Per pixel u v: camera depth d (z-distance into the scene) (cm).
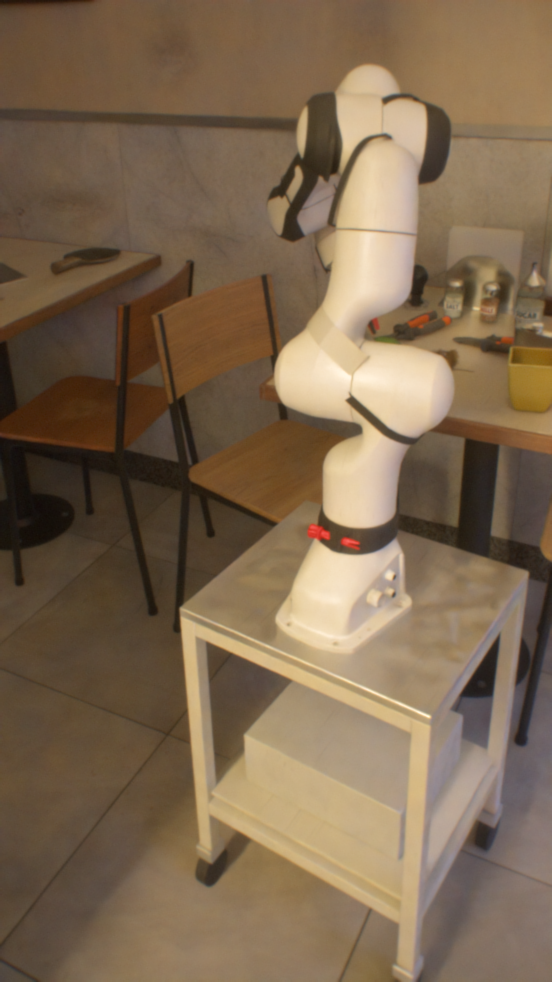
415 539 149.9
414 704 115.8
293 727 150.6
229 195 237.0
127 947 152.1
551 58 187.2
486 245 195.7
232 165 233.0
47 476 301.4
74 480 298.3
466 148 203.0
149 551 259.0
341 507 126.5
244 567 144.5
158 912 157.6
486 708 198.6
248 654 130.5
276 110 221.0
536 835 168.9
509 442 148.6
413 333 184.3
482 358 175.8
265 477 199.8
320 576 127.6
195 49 224.6
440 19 194.4
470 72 195.9
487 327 191.3
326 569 127.7
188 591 241.1
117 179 252.0
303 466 203.7
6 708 204.1
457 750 153.9
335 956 149.3
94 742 193.9
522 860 164.3
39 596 241.5
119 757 189.8
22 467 265.2
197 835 171.6
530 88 191.5
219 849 159.0
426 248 217.2
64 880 164.0
